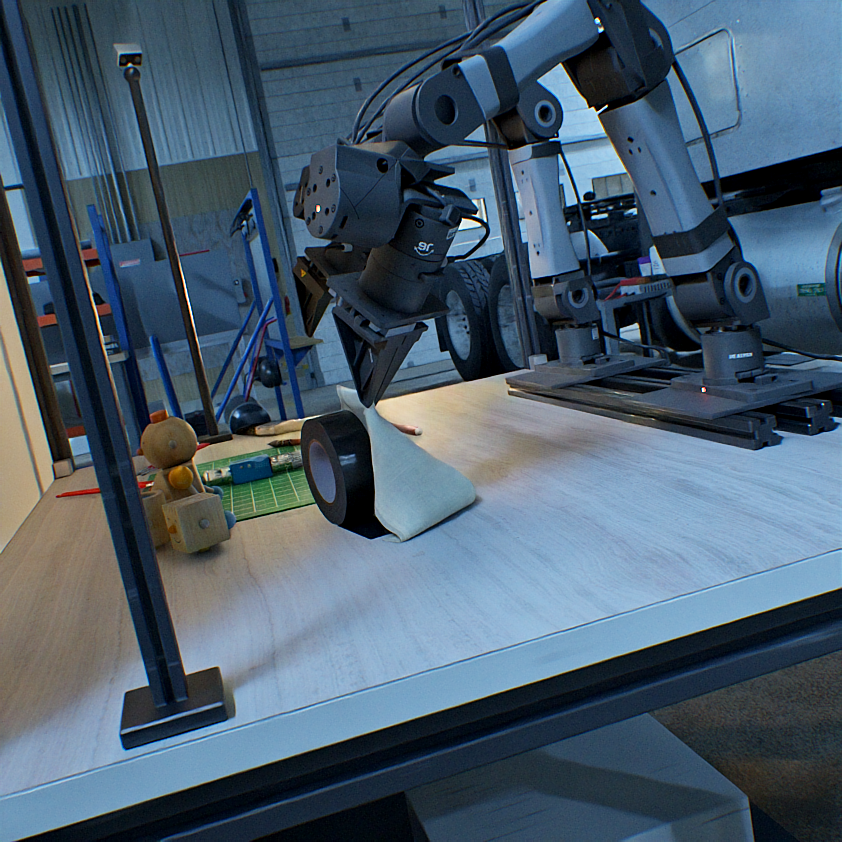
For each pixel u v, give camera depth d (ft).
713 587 1.943
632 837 3.192
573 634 1.871
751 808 4.166
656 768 3.565
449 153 33.461
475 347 24.666
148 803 1.724
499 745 1.895
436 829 3.447
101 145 30.727
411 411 5.183
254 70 31.425
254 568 2.714
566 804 3.447
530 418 4.264
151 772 1.686
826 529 2.138
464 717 1.867
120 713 1.874
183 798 1.740
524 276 5.896
